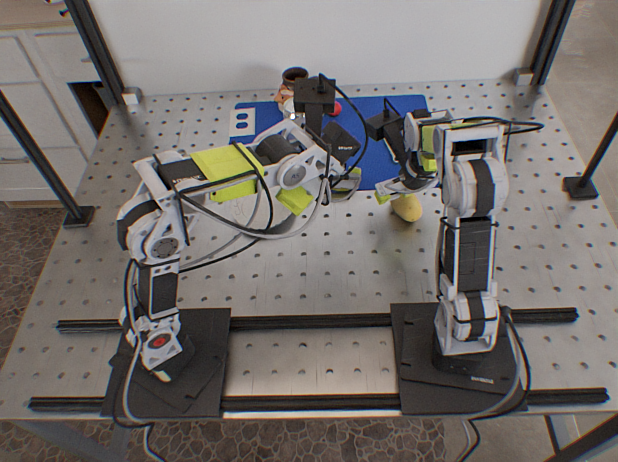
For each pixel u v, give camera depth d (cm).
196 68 130.4
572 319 85.0
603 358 80.9
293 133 67.6
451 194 61.2
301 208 67.8
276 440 143.6
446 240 68.1
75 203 105.4
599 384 78.2
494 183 59.5
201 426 147.6
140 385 80.5
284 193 67.5
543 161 111.3
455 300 68.0
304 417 78.1
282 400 78.4
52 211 209.7
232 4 115.9
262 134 65.7
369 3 115.6
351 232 101.9
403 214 99.0
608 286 89.9
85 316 92.7
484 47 124.7
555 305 87.8
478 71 130.6
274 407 78.0
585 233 97.6
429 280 93.0
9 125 85.8
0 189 188.8
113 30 121.3
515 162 111.6
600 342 82.8
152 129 127.8
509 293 90.0
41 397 80.7
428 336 81.9
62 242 105.0
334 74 131.8
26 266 191.3
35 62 143.2
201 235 103.6
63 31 134.8
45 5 135.3
